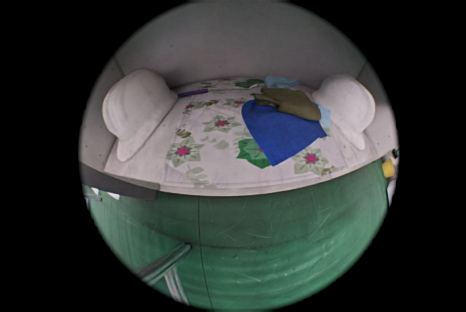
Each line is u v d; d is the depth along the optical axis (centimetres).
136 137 13.0
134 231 28.9
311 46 12.3
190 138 14.2
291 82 20.4
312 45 11.8
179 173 11.5
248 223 41.3
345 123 14.6
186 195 47.7
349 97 10.6
